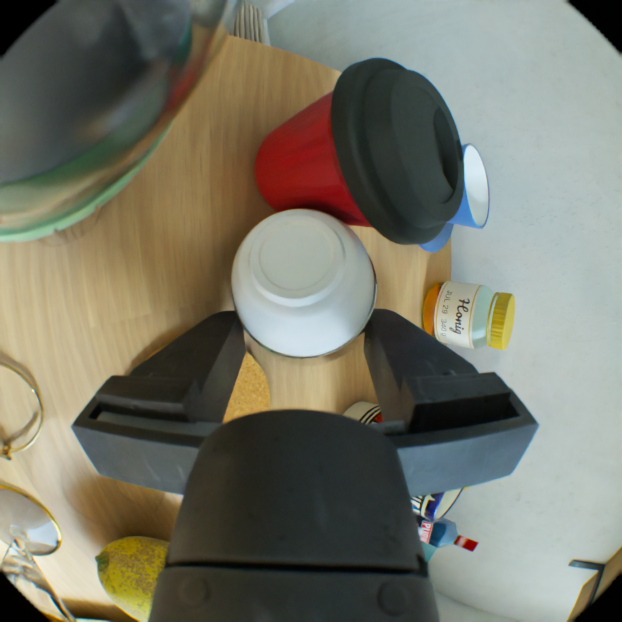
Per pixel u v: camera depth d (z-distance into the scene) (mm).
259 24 420
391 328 138
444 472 77
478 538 411
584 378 272
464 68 292
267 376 204
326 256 115
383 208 108
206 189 156
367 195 105
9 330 91
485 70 270
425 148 110
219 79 142
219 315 154
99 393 80
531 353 332
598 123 179
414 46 330
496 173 319
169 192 142
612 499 207
